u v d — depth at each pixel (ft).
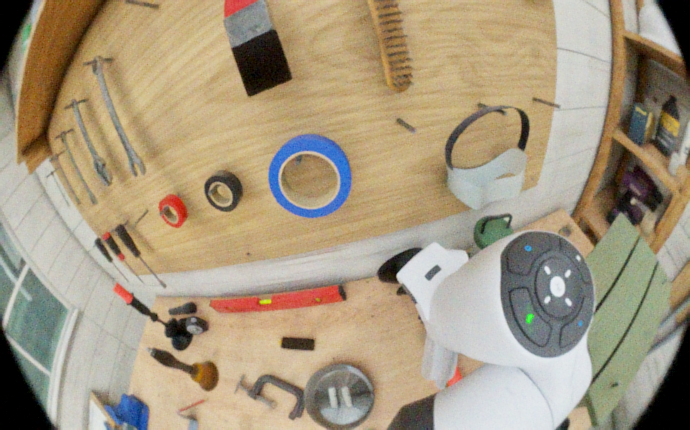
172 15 0.486
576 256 0.203
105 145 0.761
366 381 1.072
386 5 0.480
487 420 0.187
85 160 0.764
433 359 0.664
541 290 0.206
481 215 1.452
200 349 1.483
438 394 0.342
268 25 0.498
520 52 0.665
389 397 0.990
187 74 0.681
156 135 0.822
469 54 0.714
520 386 0.208
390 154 1.023
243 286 1.851
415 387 0.997
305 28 0.653
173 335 1.432
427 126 0.938
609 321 0.287
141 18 0.426
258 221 1.235
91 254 1.652
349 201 1.185
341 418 0.909
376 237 1.492
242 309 1.738
